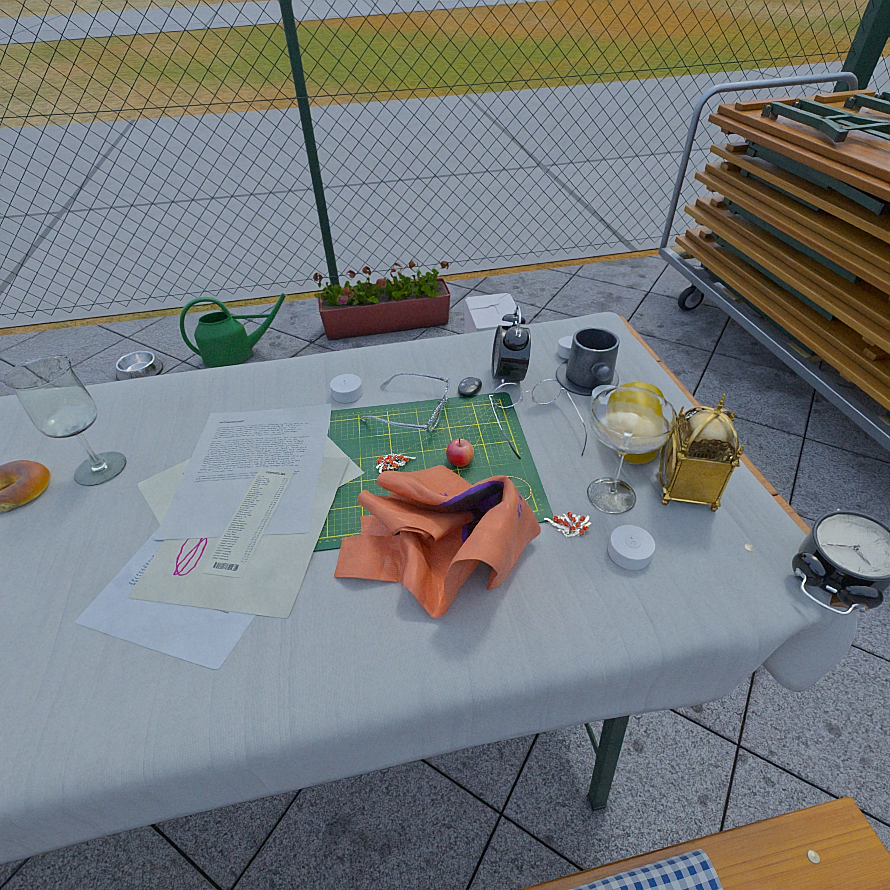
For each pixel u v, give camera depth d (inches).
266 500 32.40
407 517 27.97
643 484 32.81
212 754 22.69
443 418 37.56
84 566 29.67
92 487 33.91
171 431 37.50
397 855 45.01
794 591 27.26
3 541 31.07
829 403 84.50
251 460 34.97
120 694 24.46
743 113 85.32
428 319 102.47
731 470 28.89
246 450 35.70
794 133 76.90
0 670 25.60
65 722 23.54
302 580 28.49
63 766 22.30
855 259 69.93
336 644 25.80
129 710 23.88
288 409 38.57
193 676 24.93
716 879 26.97
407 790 48.31
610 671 24.87
